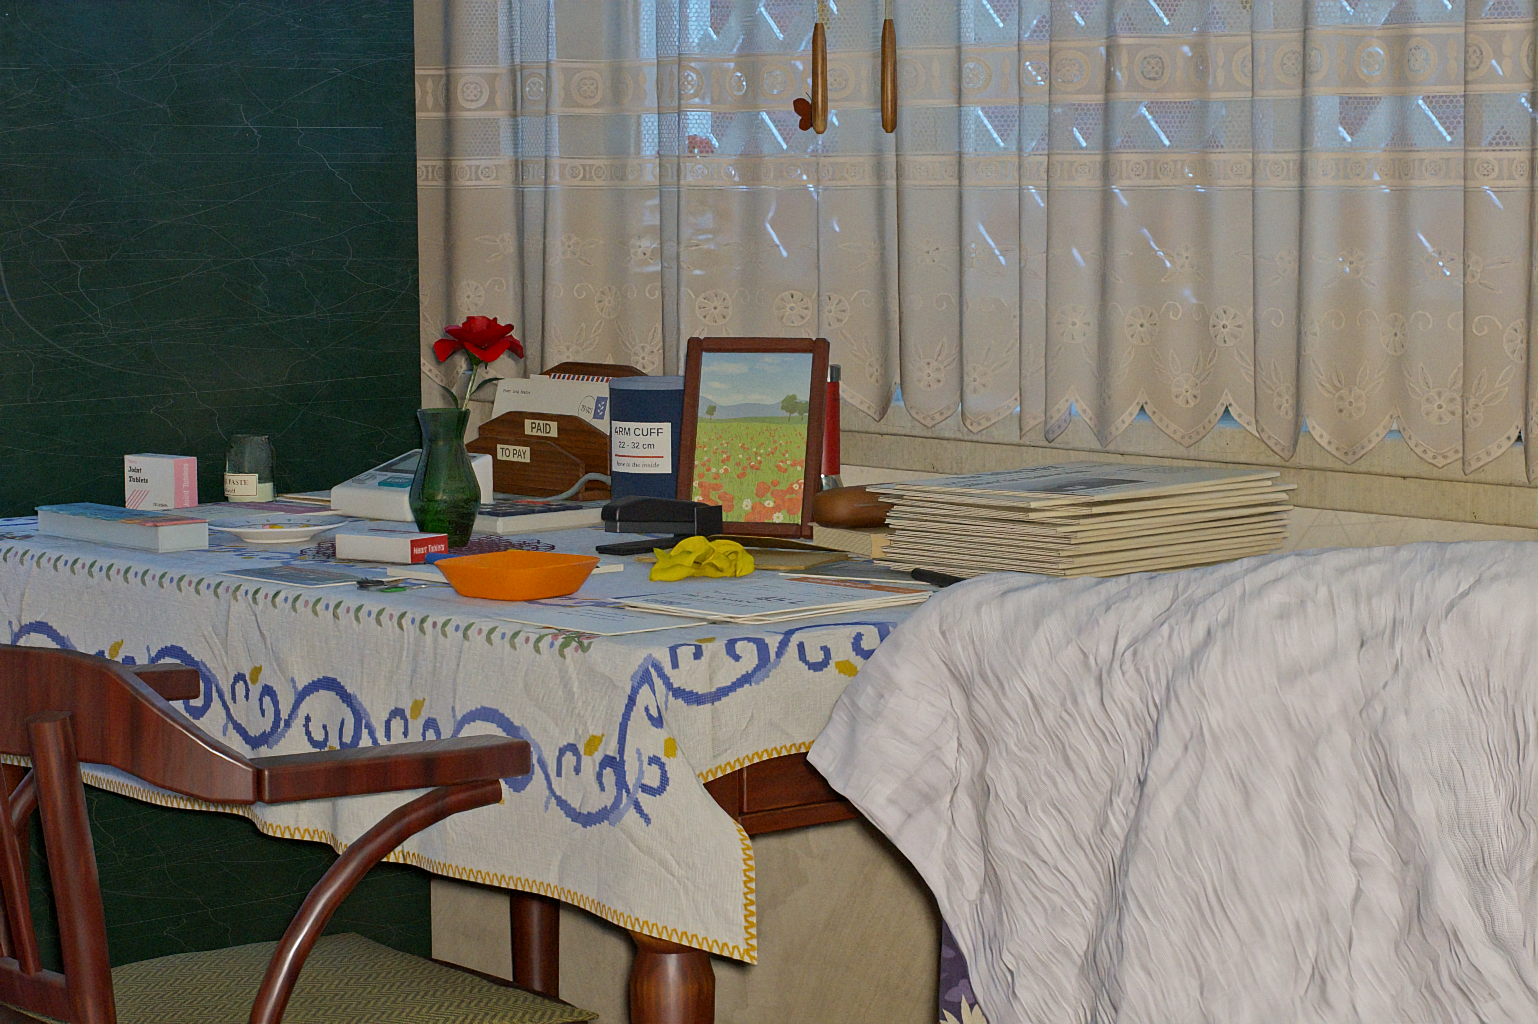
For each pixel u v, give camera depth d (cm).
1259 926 202.9
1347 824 201.2
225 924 412.7
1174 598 214.0
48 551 341.0
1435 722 198.3
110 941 403.7
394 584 306.3
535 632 280.1
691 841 267.3
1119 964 208.4
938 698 226.6
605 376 395.5
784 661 276.1
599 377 395.9
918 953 388.4
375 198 418.5
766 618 281.8
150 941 406.9
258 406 410.7
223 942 412.8
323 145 413.7
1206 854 204.8
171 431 404.0
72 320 395.5
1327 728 202.7
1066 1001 217.8
